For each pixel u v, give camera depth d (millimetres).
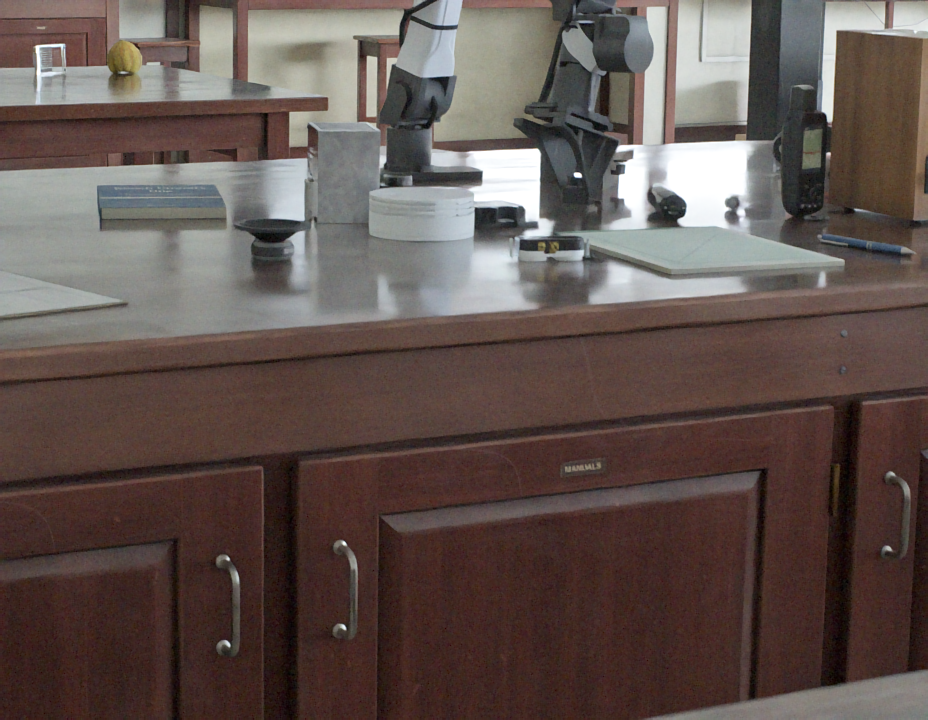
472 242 2640
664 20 11575
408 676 2224
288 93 5674
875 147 2905
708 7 12459
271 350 2090
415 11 3134
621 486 2310
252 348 2081
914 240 2720
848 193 2960
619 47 2902
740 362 2362
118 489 2050
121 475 2072
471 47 11779
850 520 2459
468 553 2231
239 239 2632
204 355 2060
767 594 2413
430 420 2203
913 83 2832
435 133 11769
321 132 2748
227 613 2122
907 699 1146
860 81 2921
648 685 2360
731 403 2366
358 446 2180
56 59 10058
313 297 2261
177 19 11029
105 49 10158
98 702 2075
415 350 2182
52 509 2024
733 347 2355
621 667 2340
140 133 5485
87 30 10102
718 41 12528
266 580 2159
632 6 11457
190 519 2087
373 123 11595
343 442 2163
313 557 2153
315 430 2147
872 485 2454
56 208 2864
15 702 2037
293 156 11406
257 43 11226
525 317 2211
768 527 2398
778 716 1119
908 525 2445
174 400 2075
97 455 2049
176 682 2117
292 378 2126
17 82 5875
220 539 2105
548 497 2271
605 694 2337
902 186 2865
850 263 2537
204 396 2088
